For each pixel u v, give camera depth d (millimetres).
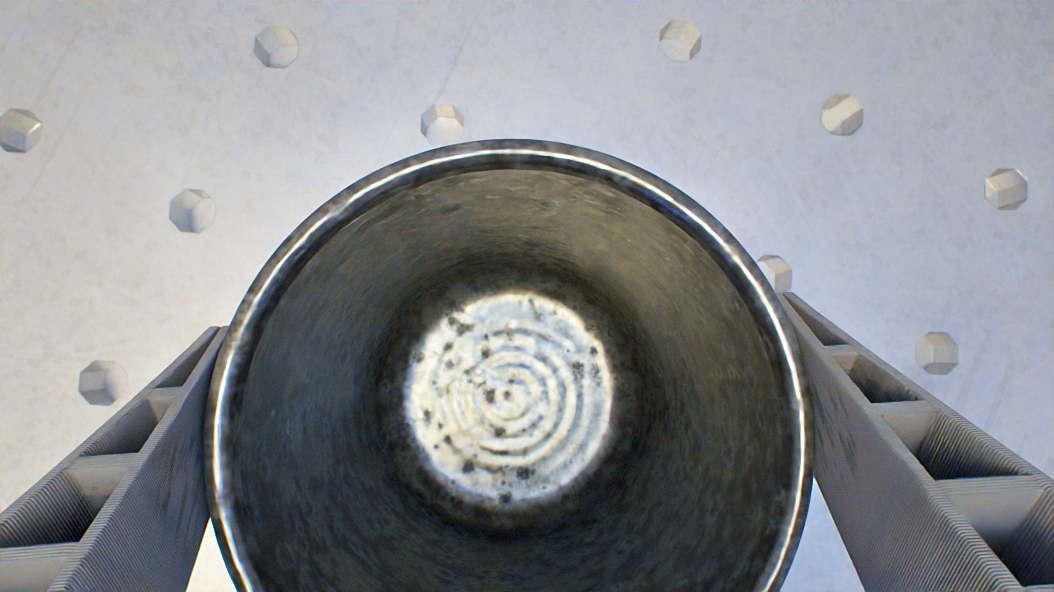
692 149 197
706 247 106
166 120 192
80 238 189
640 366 175
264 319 102
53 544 75
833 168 198
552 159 103
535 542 167
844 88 200
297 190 192
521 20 198
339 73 195
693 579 117
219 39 194
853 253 196
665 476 151
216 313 189
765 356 107
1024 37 203
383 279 143
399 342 179
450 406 182
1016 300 197
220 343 109
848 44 201
